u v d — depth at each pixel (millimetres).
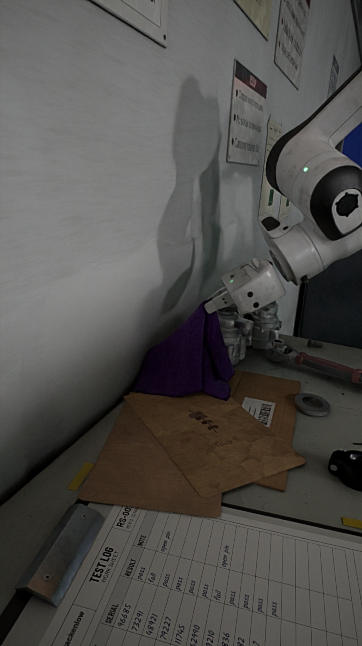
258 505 483
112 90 549
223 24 838
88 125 518
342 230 612
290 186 628
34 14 414
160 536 431
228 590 379
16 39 400
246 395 712
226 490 496
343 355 899
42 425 541
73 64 476
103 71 526
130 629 343
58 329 536
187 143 785
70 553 397
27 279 470
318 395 731
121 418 632
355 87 606
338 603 372
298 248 650
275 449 574
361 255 2450
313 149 611
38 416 531
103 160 559
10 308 455
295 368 828
